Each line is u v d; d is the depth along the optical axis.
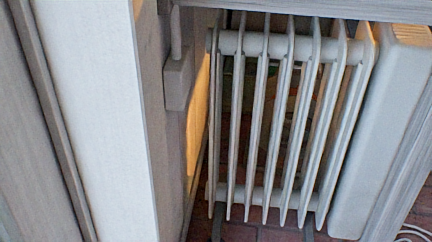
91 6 0.402
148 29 0.464
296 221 1.173
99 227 0.648
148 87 0.490
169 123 0.765
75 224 0.617
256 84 0.809
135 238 0.655
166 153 0.637
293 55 0.722
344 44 0.715
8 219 0.452
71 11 0.408
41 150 0.494
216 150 0.936
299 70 1.113
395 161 0.737
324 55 0.765
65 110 0.496
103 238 0.667
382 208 0.780
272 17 1.678
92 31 0.420
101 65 0.446
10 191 0.438
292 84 1.240
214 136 0.892
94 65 0.447
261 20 1.693
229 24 1.839
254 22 1.703
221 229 1.064
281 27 1.702
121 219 0.626
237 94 0.787
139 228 0.635
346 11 0.543
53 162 0.527
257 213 1.190
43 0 0.405
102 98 0.476
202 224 1.158
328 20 1.658
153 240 0.651
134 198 0.589
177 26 0.639
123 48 0.428
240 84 0.808
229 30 0.783
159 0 0.554
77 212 0.604
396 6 0.531
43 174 0.504
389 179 0.758
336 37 0.784
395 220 0.785
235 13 1.691
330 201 1.043
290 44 0.720
